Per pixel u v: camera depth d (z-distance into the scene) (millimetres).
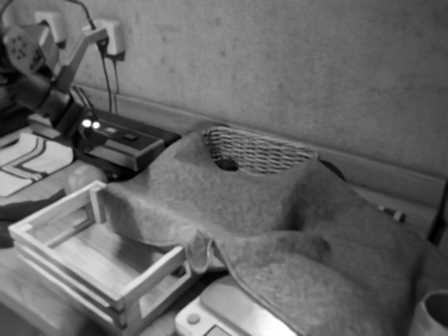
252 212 749
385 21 778
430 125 808
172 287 651
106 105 1290
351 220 792
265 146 1020
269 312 597
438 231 849
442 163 824
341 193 813
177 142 907
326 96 902
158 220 694
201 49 1033
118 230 760
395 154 869
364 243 737
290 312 591
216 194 781
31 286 692
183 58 1075
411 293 673
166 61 1111
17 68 634
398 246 734
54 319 634
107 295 559
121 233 754
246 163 965
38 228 716
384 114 848
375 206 808
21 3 1350
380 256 705
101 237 774
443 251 800
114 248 747
